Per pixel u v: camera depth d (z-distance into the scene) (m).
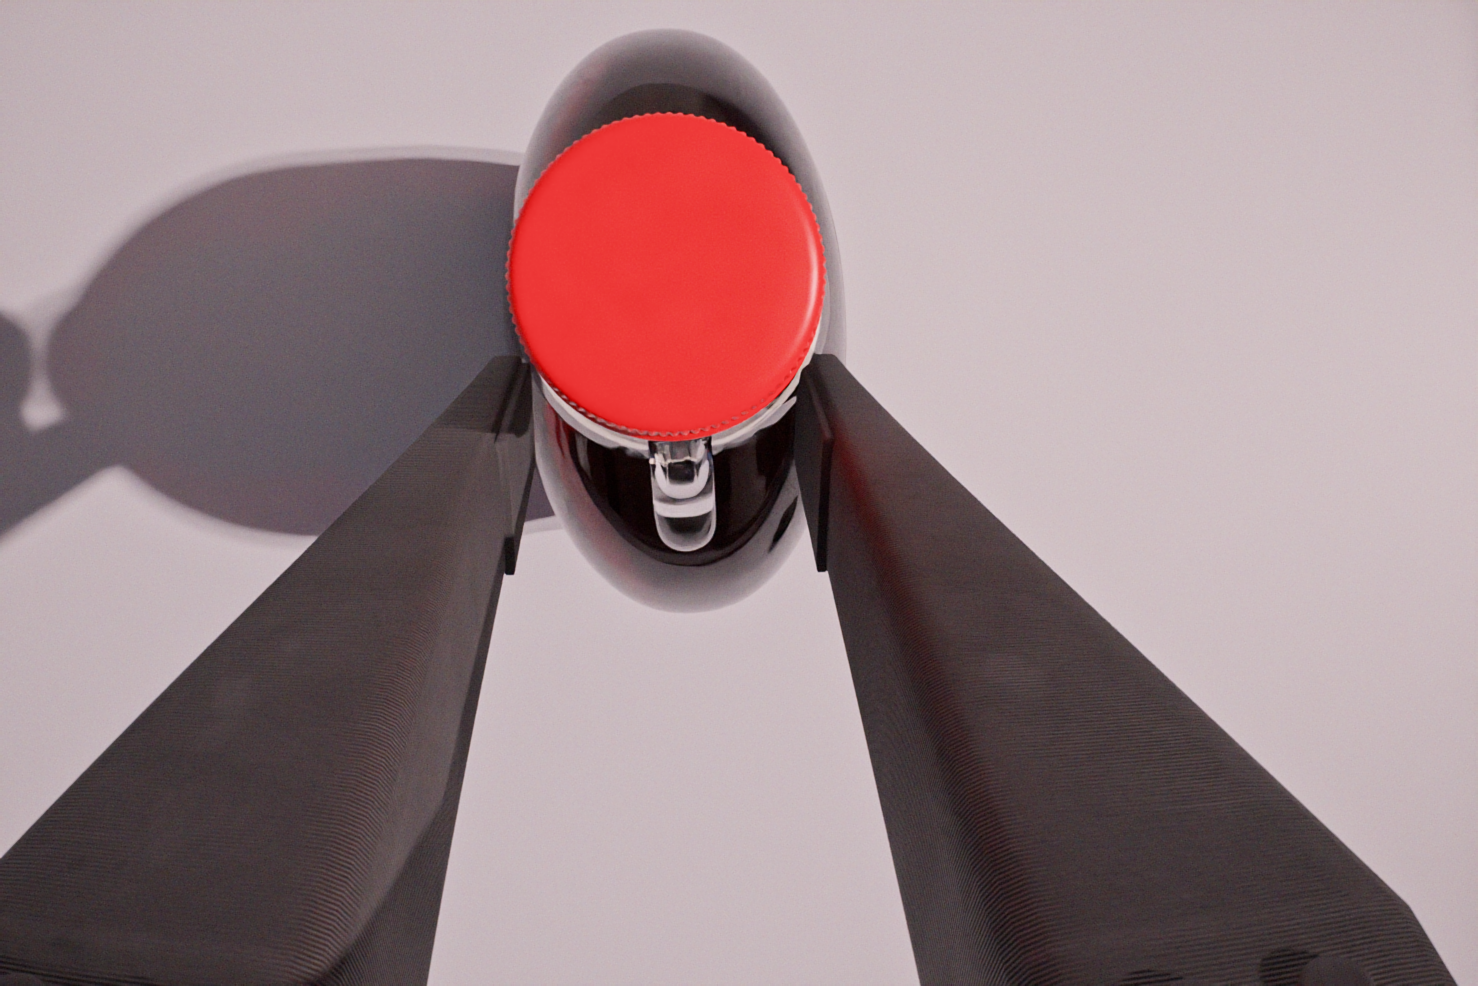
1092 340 0.295
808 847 0.299
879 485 0.113
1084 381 0.296
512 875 0.297
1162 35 0.292
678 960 0.300
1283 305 0.297
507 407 0.133
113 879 0.061
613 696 0.295
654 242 0.106
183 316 0.286
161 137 0.284
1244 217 0.295
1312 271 0.296
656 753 0.296
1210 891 0.062
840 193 0.291
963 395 0.295
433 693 0.087
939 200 0.292
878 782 0.098
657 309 0.107
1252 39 0.293
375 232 0.287
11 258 0.283
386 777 0.074
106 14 0.281
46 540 0.288
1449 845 0.307
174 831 0.065
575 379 0.107
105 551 0.288
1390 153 0.296
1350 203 0.296
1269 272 0.296
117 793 0.068
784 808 0.298
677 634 0.295
